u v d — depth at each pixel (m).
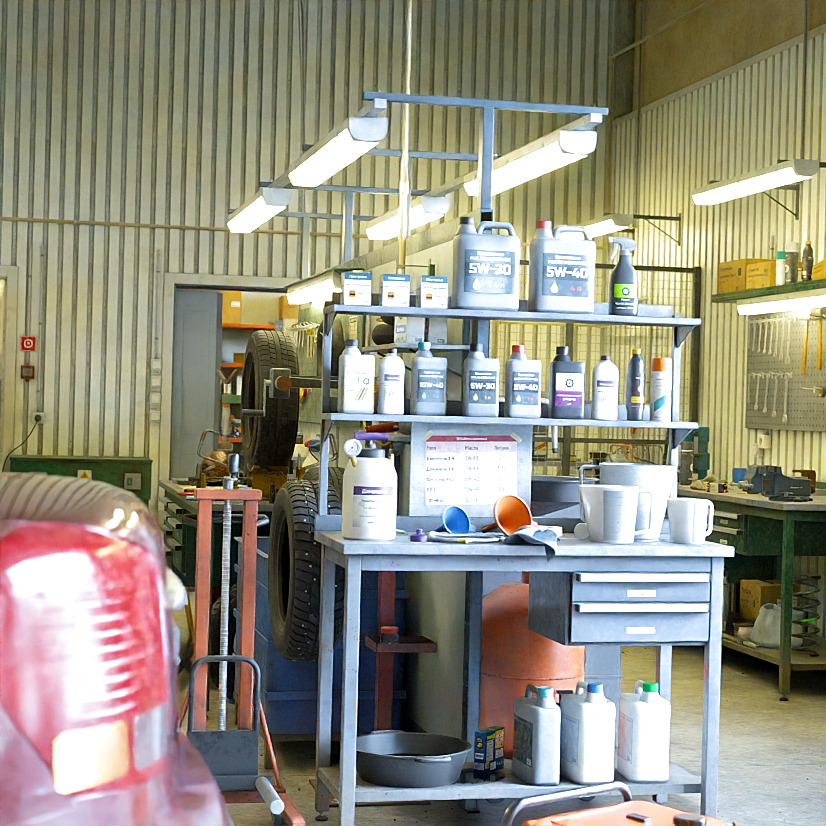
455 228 5.866
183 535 7.936
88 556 2.123
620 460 10.979
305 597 5.430
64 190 11.464
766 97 9.775
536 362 5.375
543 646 5.696
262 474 7.360
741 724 7.237
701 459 10.162
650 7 11.673
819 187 9.127
